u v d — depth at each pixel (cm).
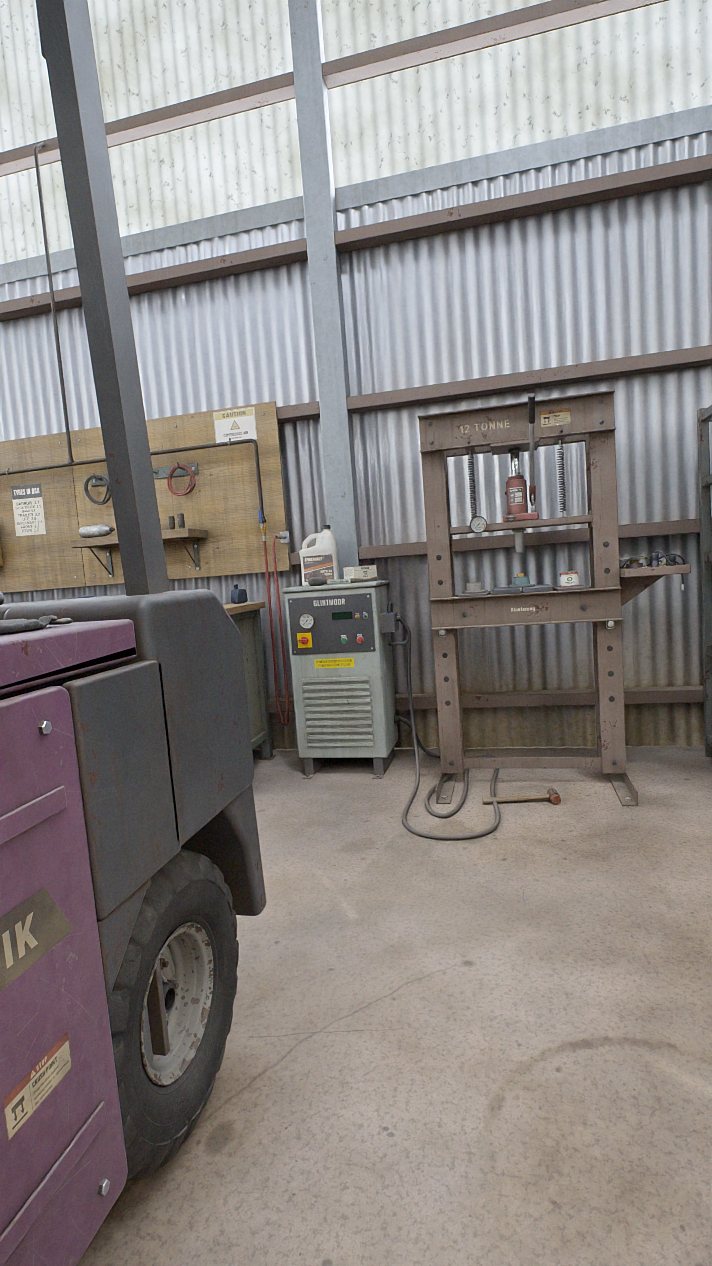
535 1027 140.8
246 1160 113.9
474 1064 131.7
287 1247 98.5
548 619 280.7
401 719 340.0
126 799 96.0
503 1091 124.5
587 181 300.7
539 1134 114.6
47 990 79.0
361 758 351.5
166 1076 113.8
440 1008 149.2
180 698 113.0
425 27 320.0
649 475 319.3
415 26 320.0
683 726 327.4
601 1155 109.6
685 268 304.6
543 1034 138.5
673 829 233.8
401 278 335.1
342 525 346.7
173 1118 111.0
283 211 344.5
